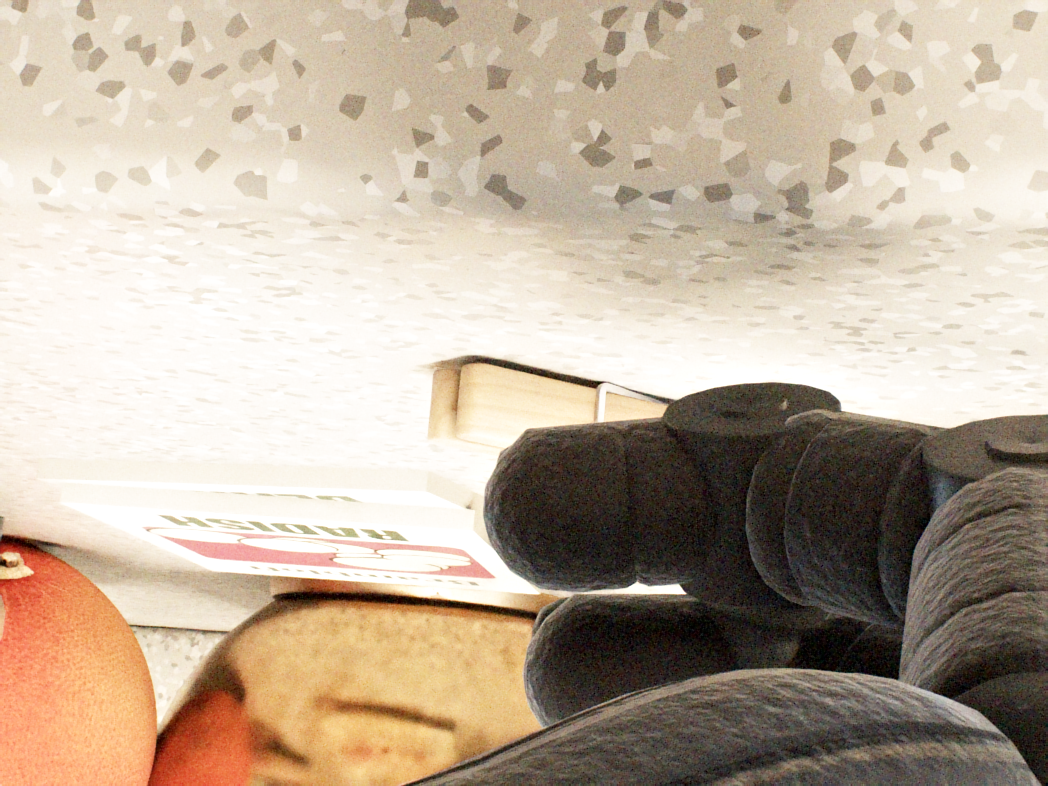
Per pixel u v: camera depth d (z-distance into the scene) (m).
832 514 0.167
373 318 0.268
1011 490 0.150
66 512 0.502
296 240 0.233
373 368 0.300
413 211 0.218
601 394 0.293
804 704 0.110
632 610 0.190
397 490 0.390
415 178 0.215
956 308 0.238
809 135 0.205
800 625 0.185
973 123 0.202
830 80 0.206
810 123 0.205
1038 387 0.275
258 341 0.288
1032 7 0.203
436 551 0.446
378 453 0.375
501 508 0.179
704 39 0.209
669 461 0.177
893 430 0.169
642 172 0.209
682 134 0.208
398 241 0.229
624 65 0.211
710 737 0.106
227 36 0.222
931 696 0.115
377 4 0.218
